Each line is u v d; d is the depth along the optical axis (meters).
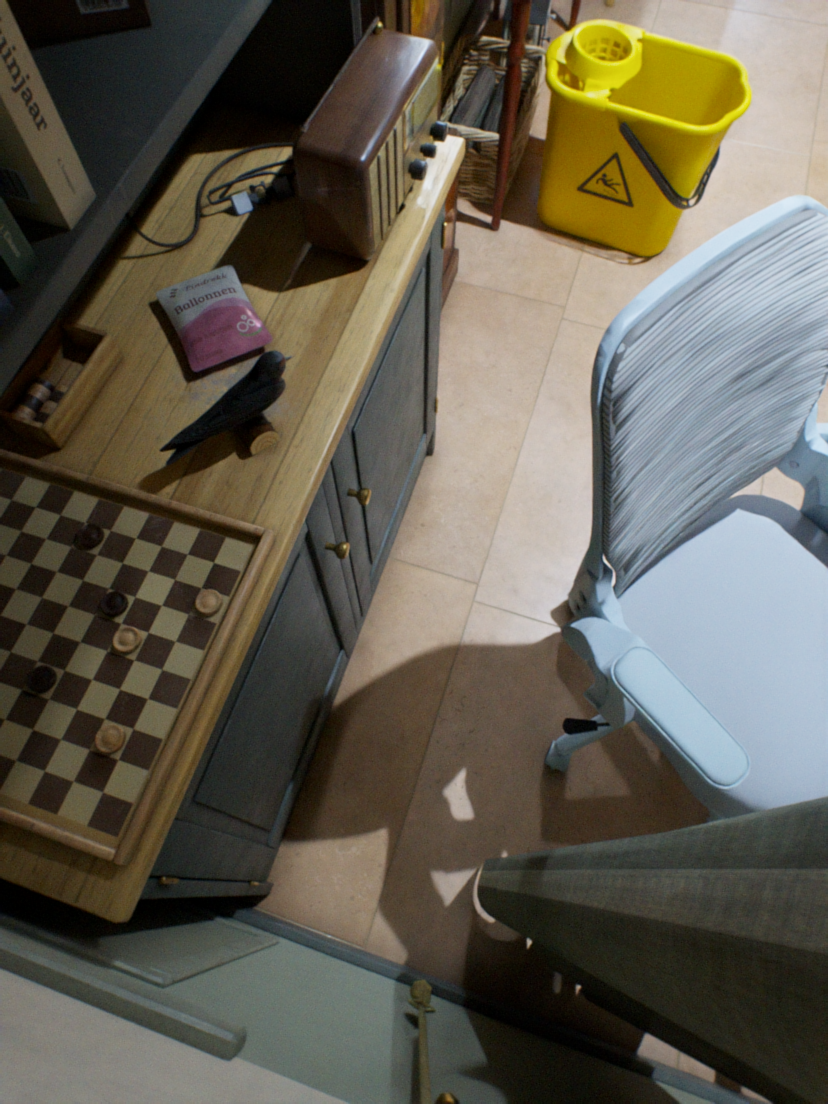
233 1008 0.689
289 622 1.028
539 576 1.740
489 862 1.356
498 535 1.786
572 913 0.578
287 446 0.881
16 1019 0.465
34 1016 0.481
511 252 2.179
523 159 2.349
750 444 1.102
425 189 1.065
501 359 2.012
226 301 0.940
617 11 2.678
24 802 0.704
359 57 0.939
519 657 1.656
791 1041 0.243
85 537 0.814
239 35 0.739
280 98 1.106
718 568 1.242
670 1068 1.293
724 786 0.922
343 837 1.499
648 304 0.820
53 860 0.689
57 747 0.725
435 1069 0.737
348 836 1.500
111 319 0.966
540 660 1.653
